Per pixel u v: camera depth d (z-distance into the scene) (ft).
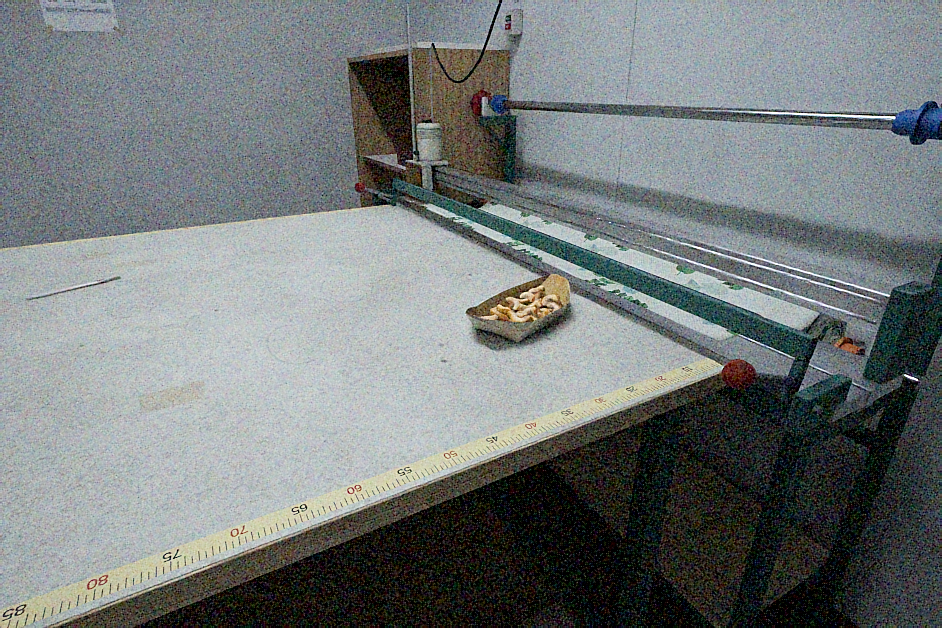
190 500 1.535
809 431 2.086
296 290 3.123
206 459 1.704
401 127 8.006
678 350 2.383
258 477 1.624
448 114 5.830
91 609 1.217
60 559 1.345
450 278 3.300
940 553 3.169
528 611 3.448
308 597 3.554
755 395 2.268
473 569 3.751
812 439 2.082
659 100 4.299
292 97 7.205
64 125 6.128
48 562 1.337
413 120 5.494
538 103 4.924
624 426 1.994
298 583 3.655
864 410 2.183
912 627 3.396
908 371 2.648
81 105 6.139
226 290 3.131
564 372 2.207
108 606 1.225
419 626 3.357
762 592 2.871
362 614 3.437
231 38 6.625
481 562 3.806
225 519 1.466
